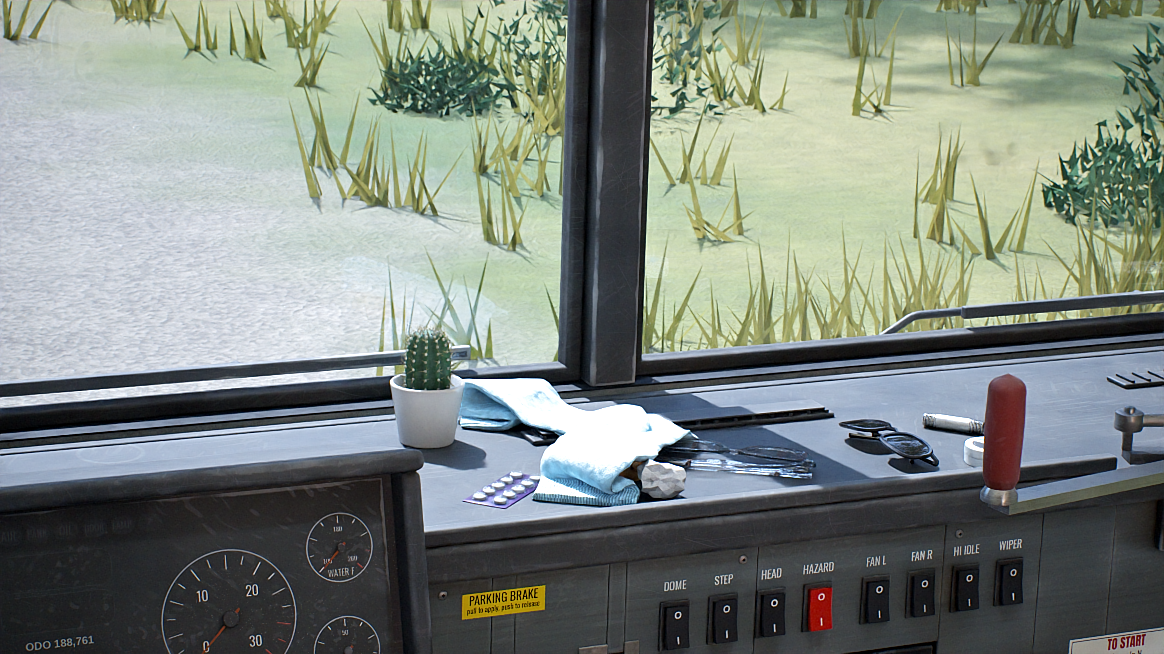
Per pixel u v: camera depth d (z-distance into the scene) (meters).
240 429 2.432
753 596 2.245
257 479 1.988
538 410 2.436
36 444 2.369
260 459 2.054
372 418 2.481
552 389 2.487
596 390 2.587
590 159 2.548
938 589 2.323
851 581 2.283
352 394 2.512
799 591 2.263
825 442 2.417
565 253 2.579
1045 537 2.356
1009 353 2.774
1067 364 2.719
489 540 2.116
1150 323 2.877
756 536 2.217
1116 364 2.726
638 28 2.510
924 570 2.308
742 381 2.652
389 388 2.527
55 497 1.927
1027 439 2.447
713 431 2.440
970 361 2.759
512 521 2.122
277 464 1.997
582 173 2.552
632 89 2.524
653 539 2.176
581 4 2.506
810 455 2.375
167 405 2.439
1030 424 2.497
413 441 2.356
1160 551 2.414
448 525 2.106
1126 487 2.230
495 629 2.151
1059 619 2.386
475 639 2.146
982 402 2.567
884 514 2.264
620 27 2.502
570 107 2.539
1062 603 2.383
